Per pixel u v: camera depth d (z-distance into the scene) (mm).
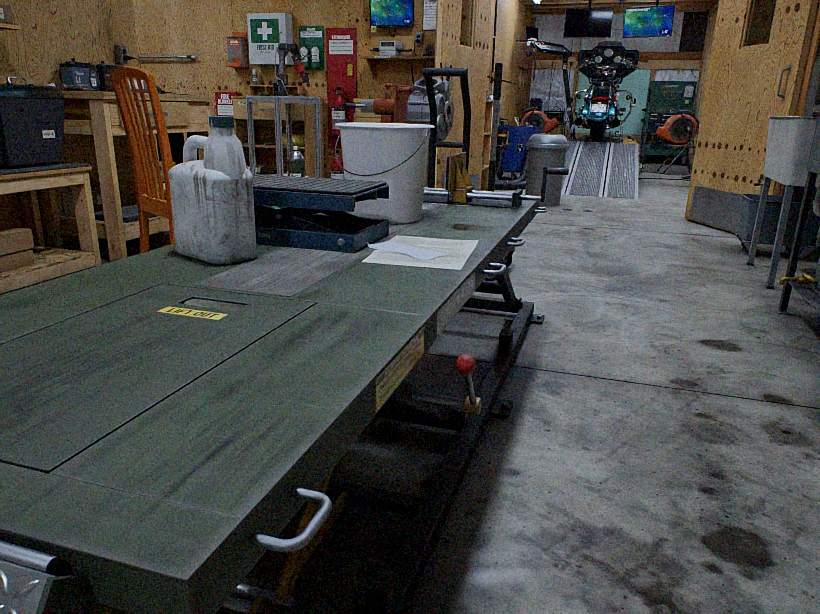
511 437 1720
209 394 699
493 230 1681
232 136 1210
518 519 1377
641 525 1367
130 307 987
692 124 8996
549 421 1814
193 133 4076
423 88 3147
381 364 791
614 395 1990
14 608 443
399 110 3277
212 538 468
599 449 1670
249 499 515
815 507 1444
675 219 5315
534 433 1744
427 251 1412
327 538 1302
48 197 3403
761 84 4372
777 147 3295
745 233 3987
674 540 1321
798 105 4137
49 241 3494
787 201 3133
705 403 1950
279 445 598
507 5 8859
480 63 5283
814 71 4704
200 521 487
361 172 1687
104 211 3316
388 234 1586
